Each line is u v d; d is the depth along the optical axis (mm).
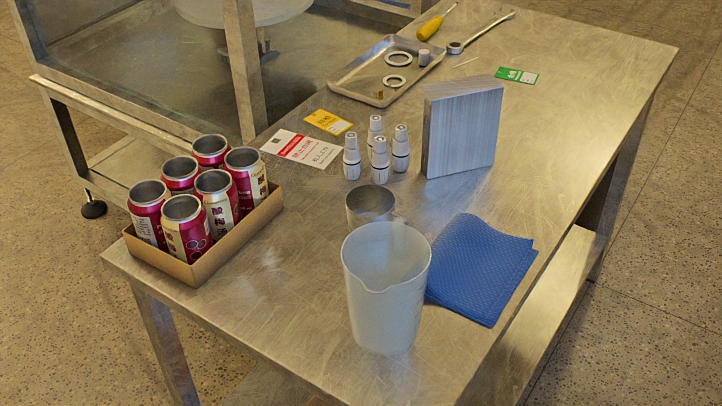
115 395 1747
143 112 1708
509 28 1618
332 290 985
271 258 1037
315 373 875
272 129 1305
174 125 1656
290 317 947
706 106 2753
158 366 1816
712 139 2574
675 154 2504
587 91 1393
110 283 2052
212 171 1017
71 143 2104
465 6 1716
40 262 2126
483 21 1648
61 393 1753
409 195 1146
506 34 1594
